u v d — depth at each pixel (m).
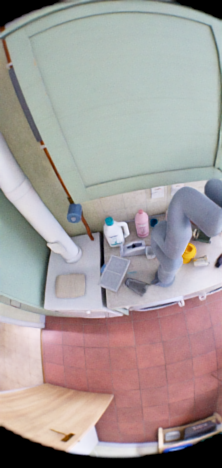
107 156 0.404
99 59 0.176
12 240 0.791
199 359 0.930
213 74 0.175
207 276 0.743
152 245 0.631
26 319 1.238
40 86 0.202
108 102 0.277
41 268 1.050
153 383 0.872
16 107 0.405
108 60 0.180
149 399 0.725
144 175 0.459
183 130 0.340
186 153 0.403
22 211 0.608
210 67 0.159
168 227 0.421
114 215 1.059
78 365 1.123
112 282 0.841
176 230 0.401
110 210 1.016
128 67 0.199
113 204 0.974
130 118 0.316
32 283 0.890
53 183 0.798
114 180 0.472
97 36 0.115
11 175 0.473
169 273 0.609
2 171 0.434
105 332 1.371
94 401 0.653
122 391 0.853
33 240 1.027
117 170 0.446
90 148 0.378
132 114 0.307
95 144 0.370
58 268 1.033
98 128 0.333
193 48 0.120
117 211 1.030
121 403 0.730
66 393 0.752
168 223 0.415
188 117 0.305
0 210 0.713
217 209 0.313
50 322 1.512
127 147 0.386
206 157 0.410
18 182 0.513
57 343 1.322
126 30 0.101
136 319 1.413
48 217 0.728
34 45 0.095
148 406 0.651
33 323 1.306
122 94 0.261
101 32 0.105
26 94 0.208
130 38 0.124
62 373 1.044
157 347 1.158
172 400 0.648
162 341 1.191
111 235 0.894
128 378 0.966
